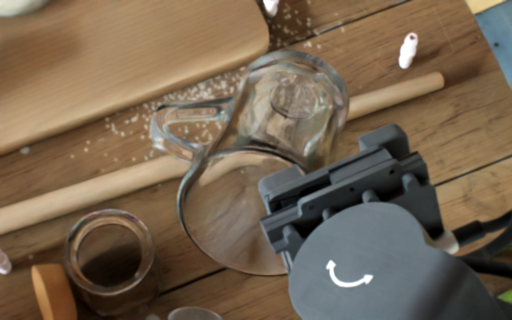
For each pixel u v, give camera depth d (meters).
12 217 0.902
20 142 0.927
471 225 0.584
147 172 0.915
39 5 0.941
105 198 0.915
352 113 0.938
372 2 0.986
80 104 0.934
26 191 0.928
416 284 0.442
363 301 0.450
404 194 0.564
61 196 0.908
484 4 1.836
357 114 0.940
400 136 0.575
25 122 0.929
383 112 0.954
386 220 0.469
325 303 0.458
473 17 0.983
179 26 0.957
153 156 0.939
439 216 0.579
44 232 0.918
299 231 0.563
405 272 0.448
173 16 0.960
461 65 0.969
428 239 0.458
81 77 0.942
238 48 0.952
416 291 0.441
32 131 0.926
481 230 0.583
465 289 0.442
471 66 0.969
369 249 0.464
